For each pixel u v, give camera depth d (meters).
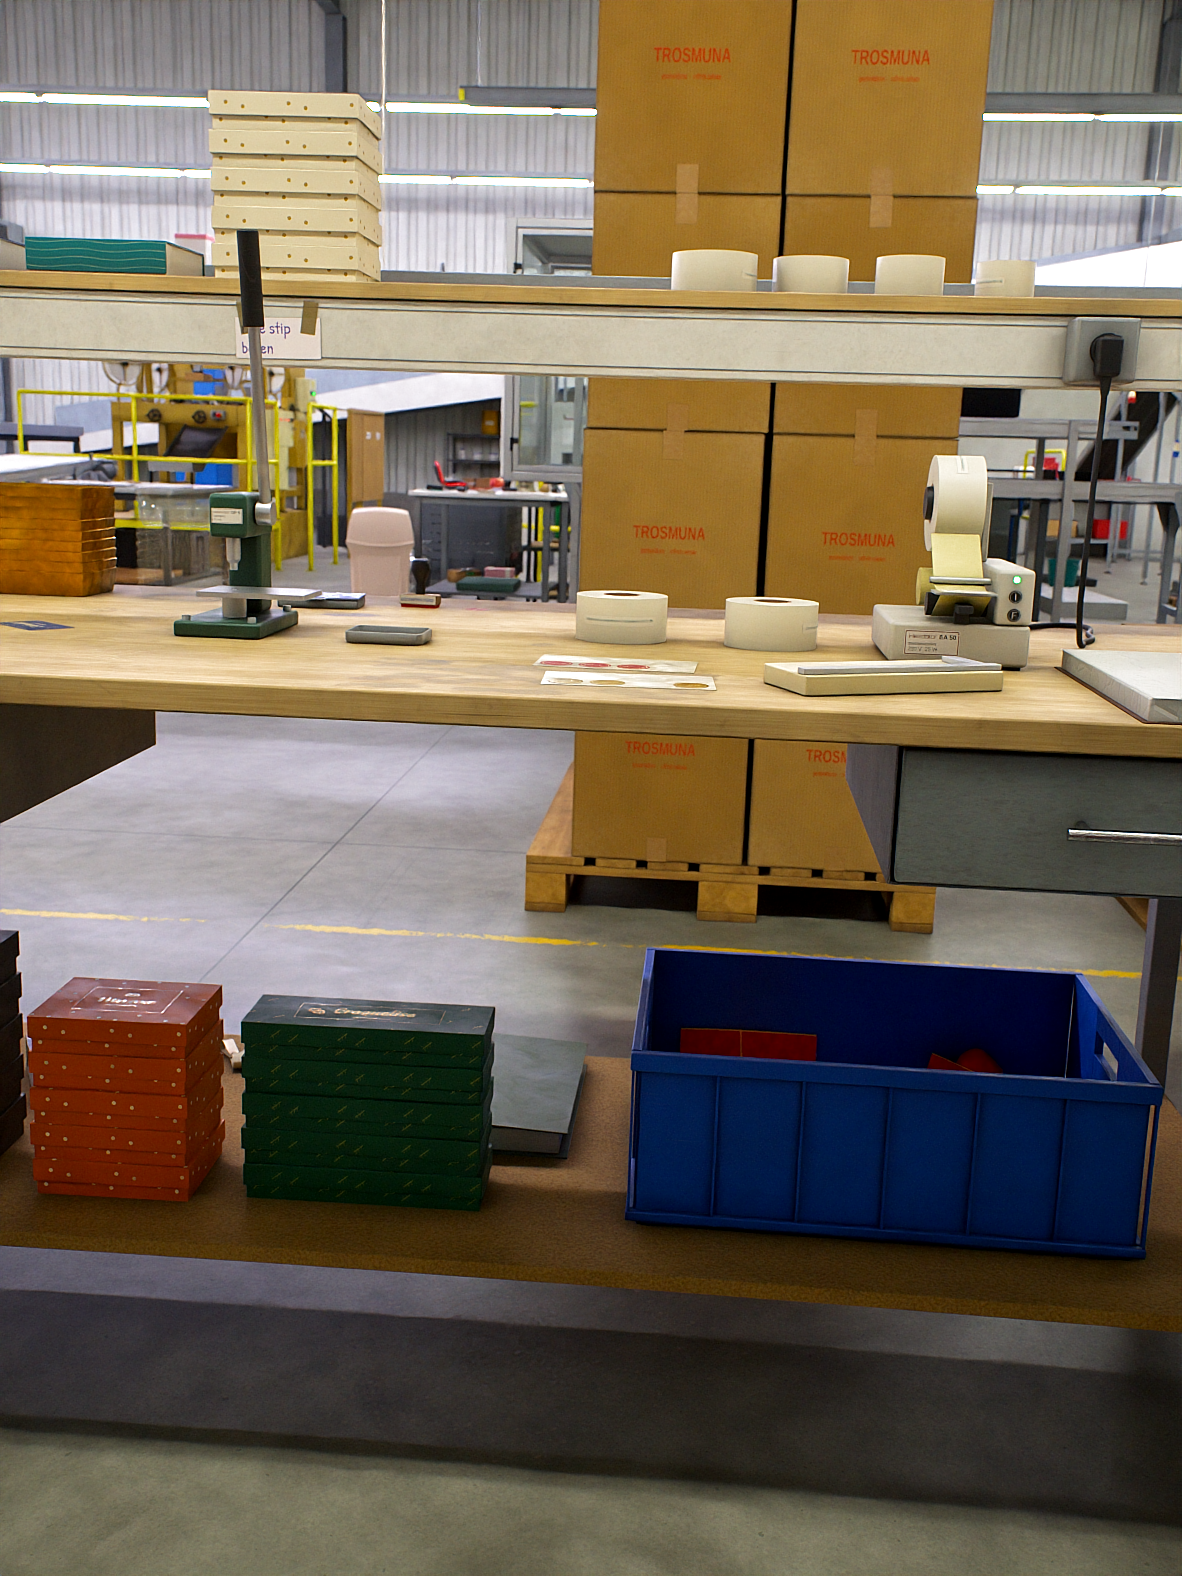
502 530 10.818
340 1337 1.995
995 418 7.292
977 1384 1.942
